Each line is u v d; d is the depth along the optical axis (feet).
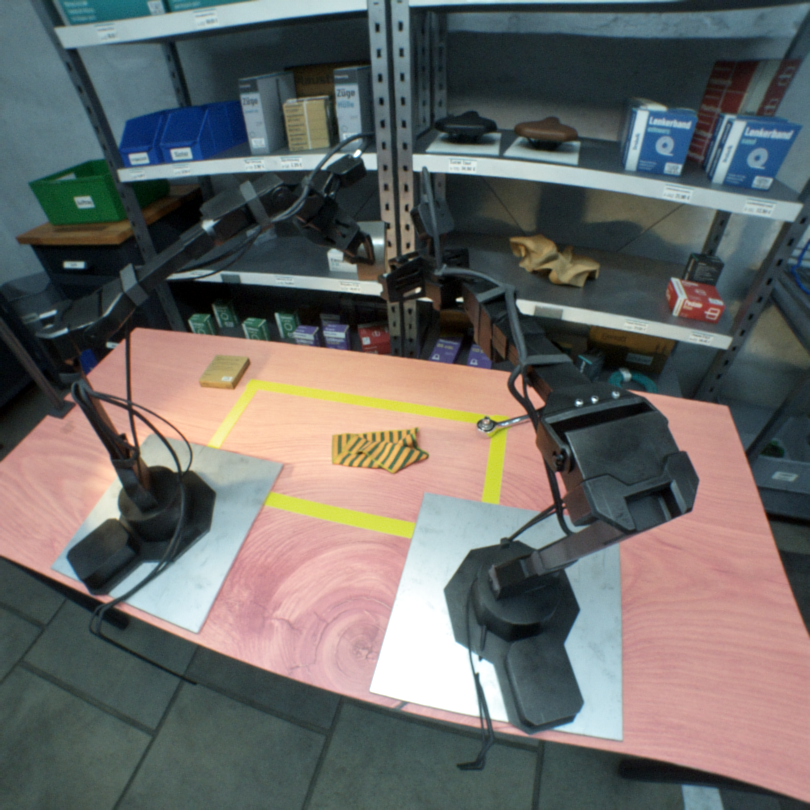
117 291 1.593
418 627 2.044
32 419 6.713
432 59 3.759
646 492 0.920
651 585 2.145
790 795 1.465
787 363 4.878
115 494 2.639
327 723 3.604
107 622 4.028
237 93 4.436
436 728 3.576
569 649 1.916
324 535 2.472
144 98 4.672
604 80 3.520
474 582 2.024
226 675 3.906
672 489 0.927
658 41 3.145
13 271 7.473
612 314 3.407
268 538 2.459
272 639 2.030
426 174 1.661
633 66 3.363
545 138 2.818
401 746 3.450
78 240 4.172
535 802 3.085
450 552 2.339
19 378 6.363
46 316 1.565
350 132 3.053
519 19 3.304
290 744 3.455
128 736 3.439
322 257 4.275
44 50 4.500
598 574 2.189
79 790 3.157
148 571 2.248
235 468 2.796
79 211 4.316
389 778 3.253
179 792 3.146
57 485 2.728
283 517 2.562
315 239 2.060
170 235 4.844
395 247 3.537
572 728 1.653
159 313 4.964
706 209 4.023
